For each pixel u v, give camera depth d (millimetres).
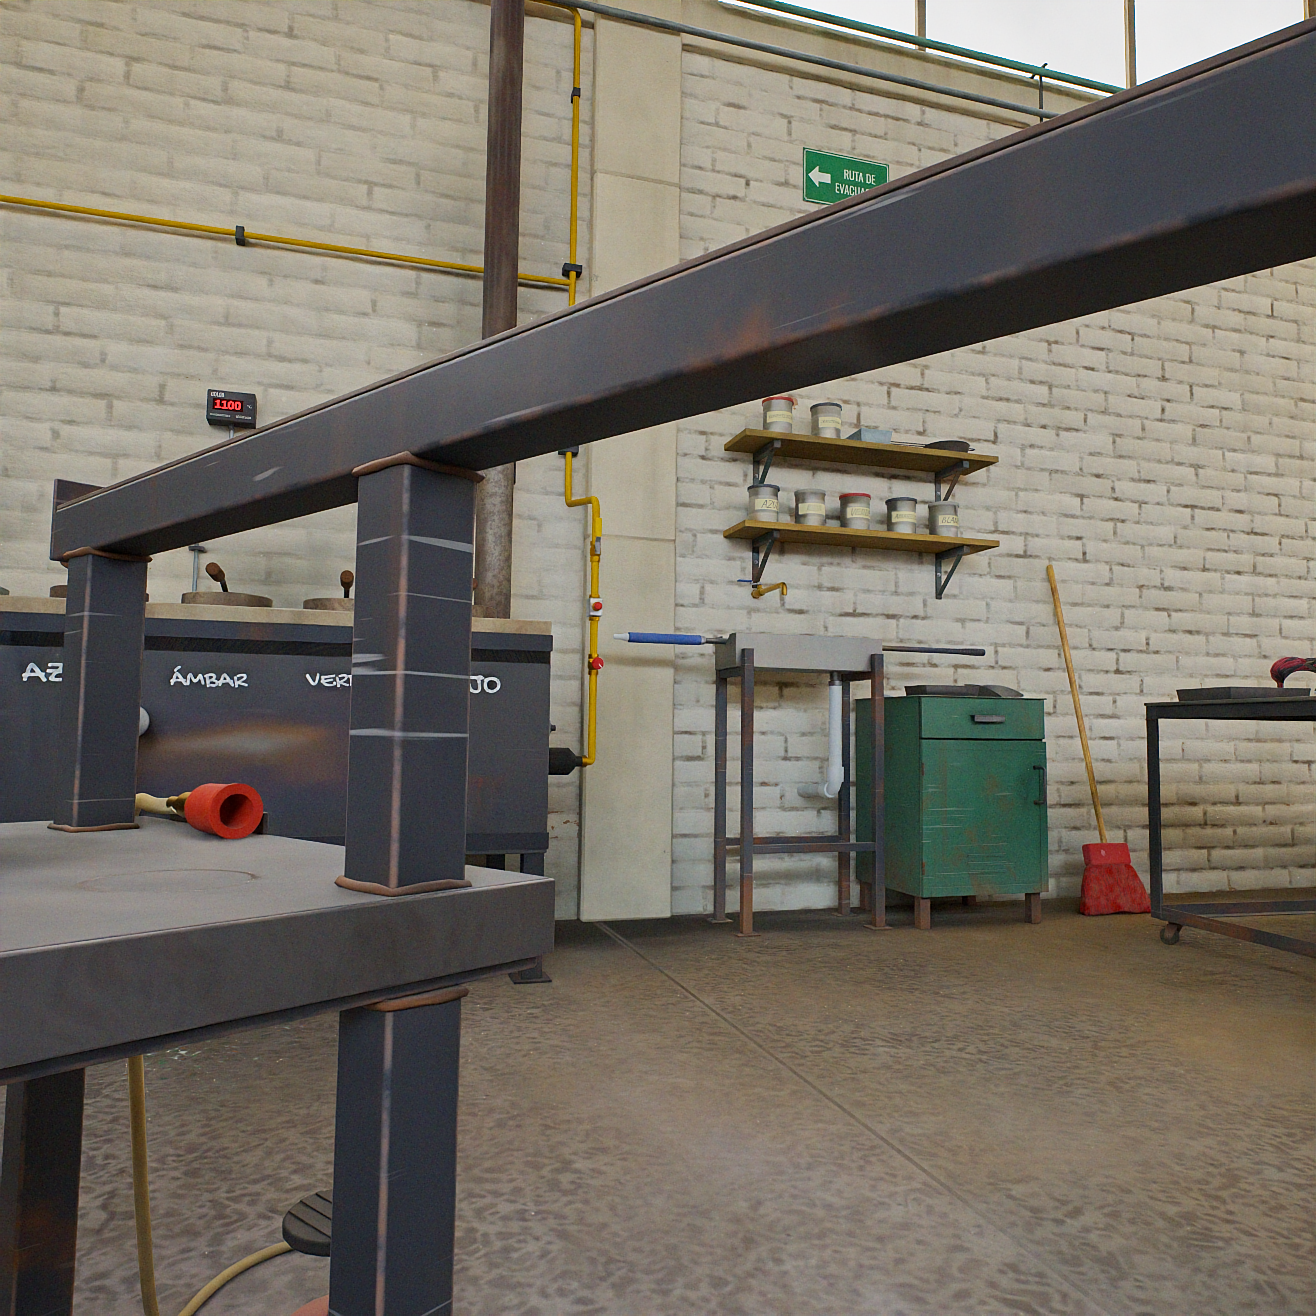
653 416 363
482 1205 1243
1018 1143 1455
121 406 2867
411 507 419
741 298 306
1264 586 4106
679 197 3386
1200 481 4044
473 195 3220
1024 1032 2007
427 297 3158
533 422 372
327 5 3122
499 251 3021
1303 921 3296
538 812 2393
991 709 3166
